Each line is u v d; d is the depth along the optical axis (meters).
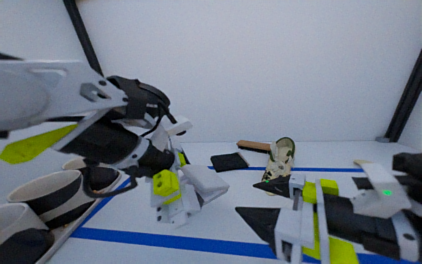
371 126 0.639
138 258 0.255
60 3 0.576
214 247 0.263
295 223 0.148
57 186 0.389
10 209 0.275
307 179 0.430
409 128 0.579
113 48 0.661
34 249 0.248
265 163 0.535
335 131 0.671
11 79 0.088
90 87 0.140
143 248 0.271
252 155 0.604
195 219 0.324
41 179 0.363
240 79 0.637
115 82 0.186
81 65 0.116
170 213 0.171
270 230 0.147
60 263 0.256
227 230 0.293
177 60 0.642
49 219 0.307
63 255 0.268
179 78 0.674
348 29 0.515
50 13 0.542
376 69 0.551
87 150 0.143
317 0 0.495
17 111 0.091
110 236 0.298
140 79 0.703
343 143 0.656
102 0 0.588
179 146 0.294
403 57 0.525
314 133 0.689
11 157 0.111
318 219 0.151
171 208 0.176
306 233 0.134
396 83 0.561
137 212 0.354
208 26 0.572
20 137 0.450
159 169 0.194
